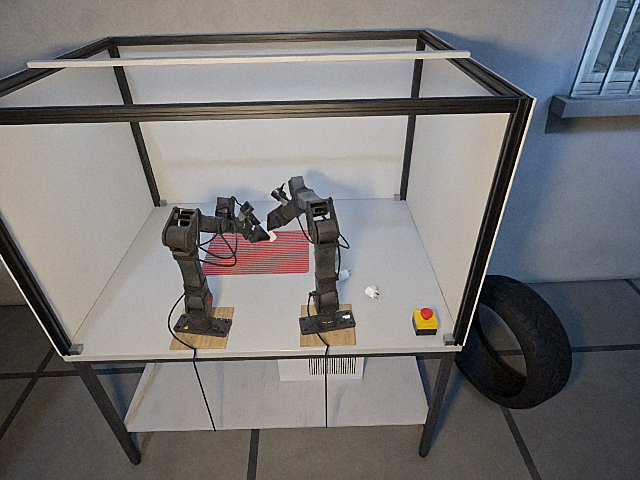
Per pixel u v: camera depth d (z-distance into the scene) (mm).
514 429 1839
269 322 1402
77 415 1936
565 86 1914
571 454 1743
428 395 1989
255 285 1562
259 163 1975
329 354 1316
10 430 1880
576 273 2619
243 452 1776
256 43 1663
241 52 1682
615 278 2660
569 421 1866
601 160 2150
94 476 1705
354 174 2019
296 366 1756
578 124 2027
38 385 2078
